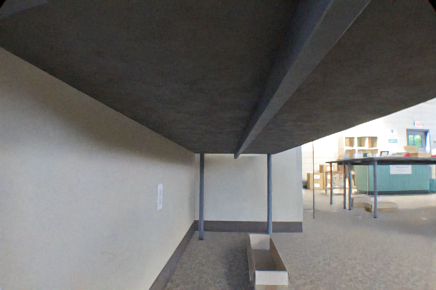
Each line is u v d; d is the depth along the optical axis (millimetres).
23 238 290
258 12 195
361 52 253
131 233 685
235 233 1995
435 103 6979
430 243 1464
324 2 129
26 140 302
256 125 485
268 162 1819
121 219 619
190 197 1828
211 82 363
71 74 322
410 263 1176
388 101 428
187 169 1678
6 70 258
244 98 442
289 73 223
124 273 625
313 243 1693
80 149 438
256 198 2063
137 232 733
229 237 1872
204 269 1247
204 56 279
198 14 199
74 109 415
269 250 1548
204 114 572
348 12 127
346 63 284
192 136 947
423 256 1246
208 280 1114
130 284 662
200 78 348
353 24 202
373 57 261
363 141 6980
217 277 1149
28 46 234
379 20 190
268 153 1786
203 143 1190
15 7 158
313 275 1149
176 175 1312
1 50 244
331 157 7175
